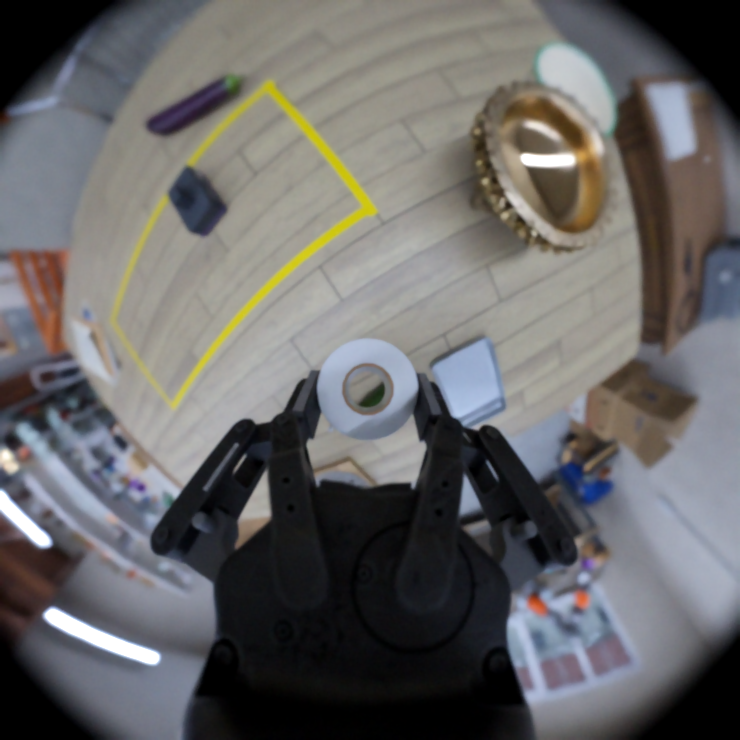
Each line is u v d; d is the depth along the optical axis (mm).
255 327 311
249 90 117
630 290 215
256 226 235
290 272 270
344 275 271
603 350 284
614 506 1064
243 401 385
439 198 211
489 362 317
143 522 1982
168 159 156
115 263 235
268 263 263
